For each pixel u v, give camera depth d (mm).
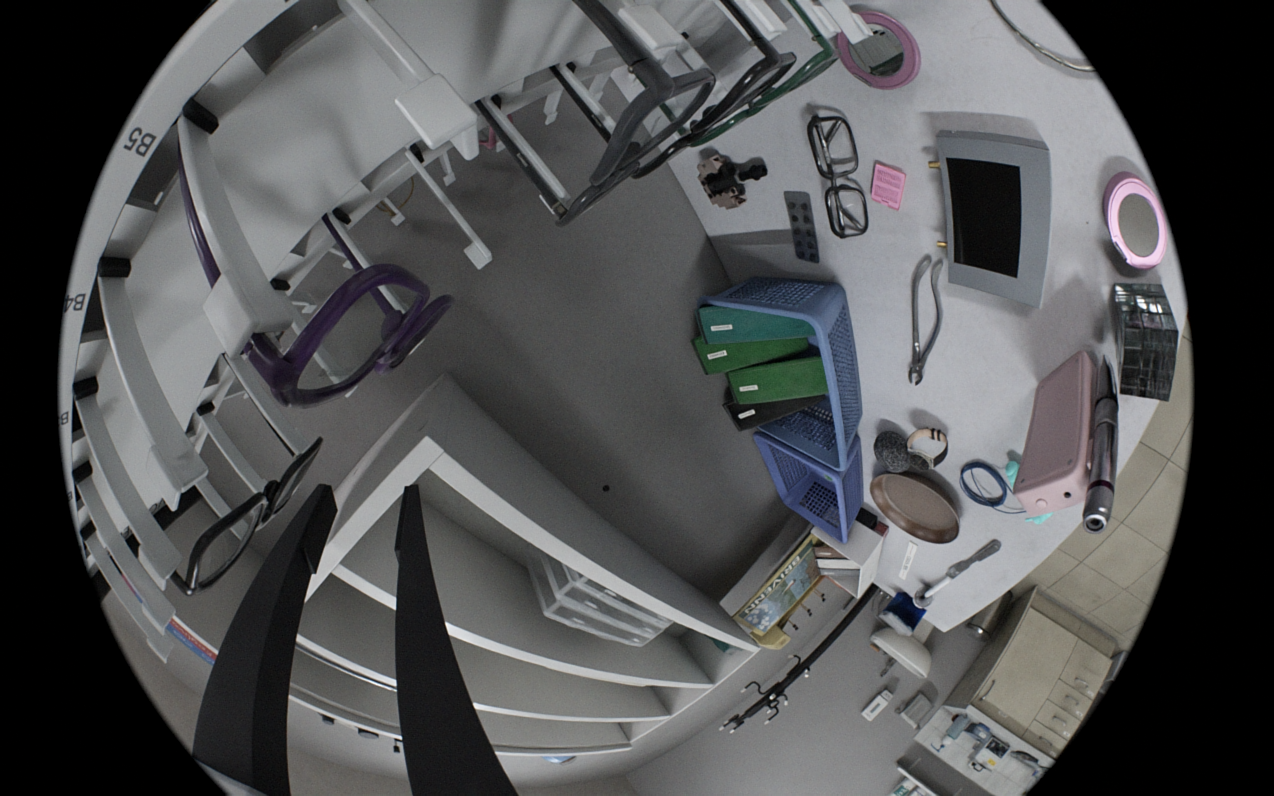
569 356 444
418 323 117
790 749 1274
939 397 298
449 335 367
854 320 357
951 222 156
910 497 450
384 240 298
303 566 54
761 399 536
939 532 406
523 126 323
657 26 50
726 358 505
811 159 250
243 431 253
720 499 681
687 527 661
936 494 353
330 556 186
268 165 59
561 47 128
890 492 500
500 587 392
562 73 155
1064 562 493
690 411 567
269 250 97
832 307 319
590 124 356
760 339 460
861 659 1537
